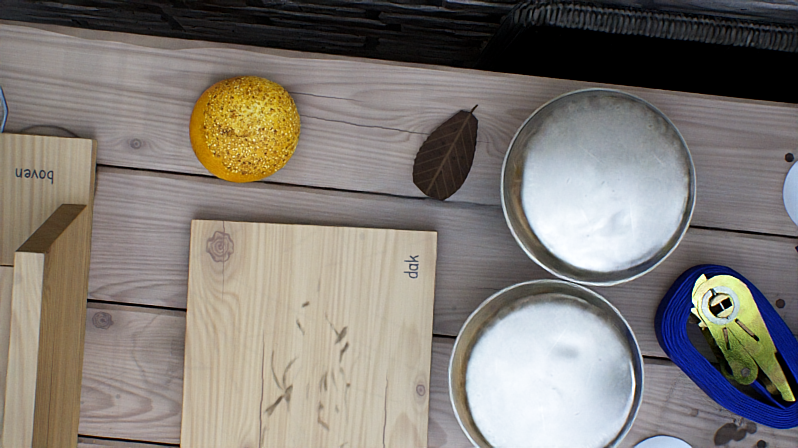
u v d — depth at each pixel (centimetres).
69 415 92.9
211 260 94.7
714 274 94.0
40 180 94.4
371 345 95.0
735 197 97.4
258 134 92.9
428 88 96.8
